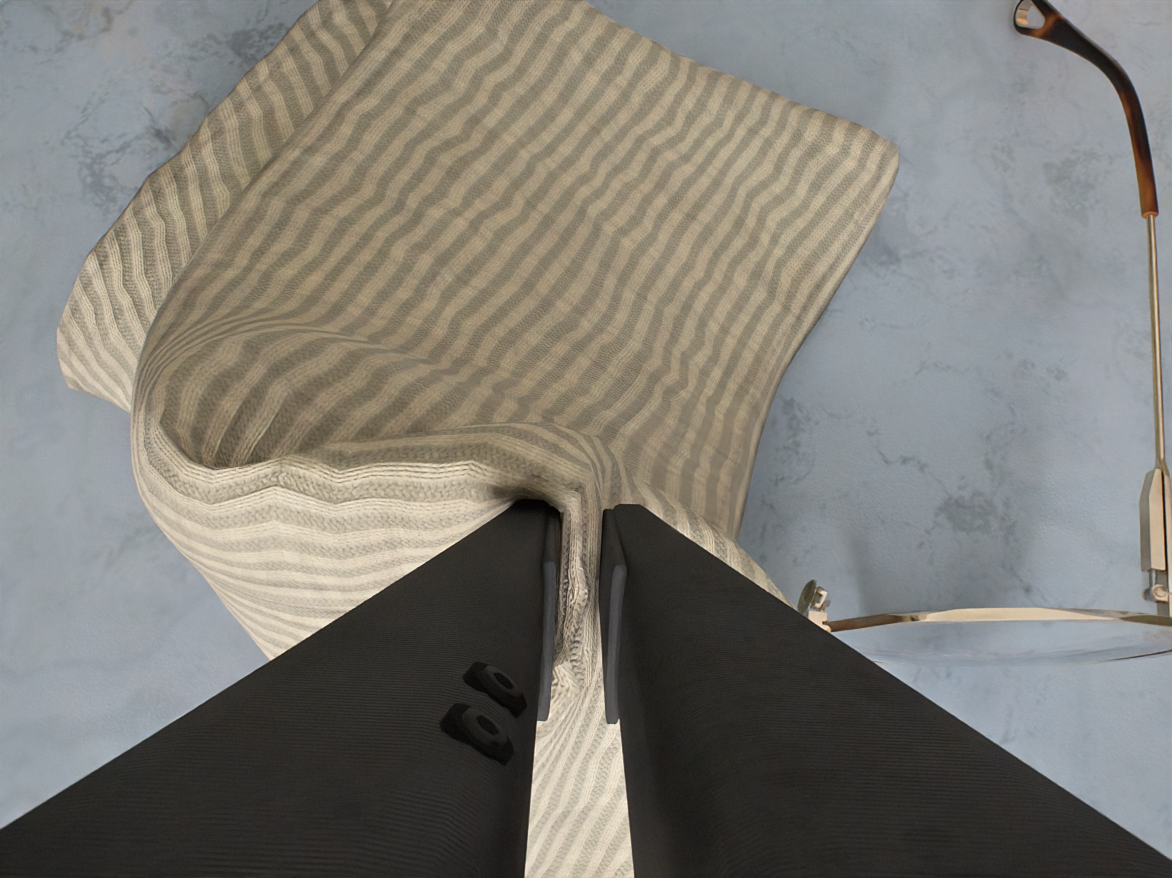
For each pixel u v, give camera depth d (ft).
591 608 0.335
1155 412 0.570
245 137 0.571
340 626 0.197
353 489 0.342
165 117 0.702
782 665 0.185
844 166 0.668
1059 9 0.768
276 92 0.582
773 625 0.212
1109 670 0.607
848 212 0.666
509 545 0.283
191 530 0.367
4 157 0.686
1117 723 0.597
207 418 0.386
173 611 0.594
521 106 0.596
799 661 0.188
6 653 0.582
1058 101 0.740
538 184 0.586
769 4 0.757
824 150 0.667
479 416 0.431
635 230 0.616
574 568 0.329
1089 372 0.670
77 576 0.598
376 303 0.501
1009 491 0.641
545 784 0.395
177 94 0.708
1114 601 0.621
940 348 0.671
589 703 0.392
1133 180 0.721
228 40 0.725
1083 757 0.590
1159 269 0.698
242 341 0.406
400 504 0.343
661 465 0.481
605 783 0.427
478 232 0.543
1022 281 0.690
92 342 0.551
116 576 0.599
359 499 0.343
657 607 0.228
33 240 0.667
